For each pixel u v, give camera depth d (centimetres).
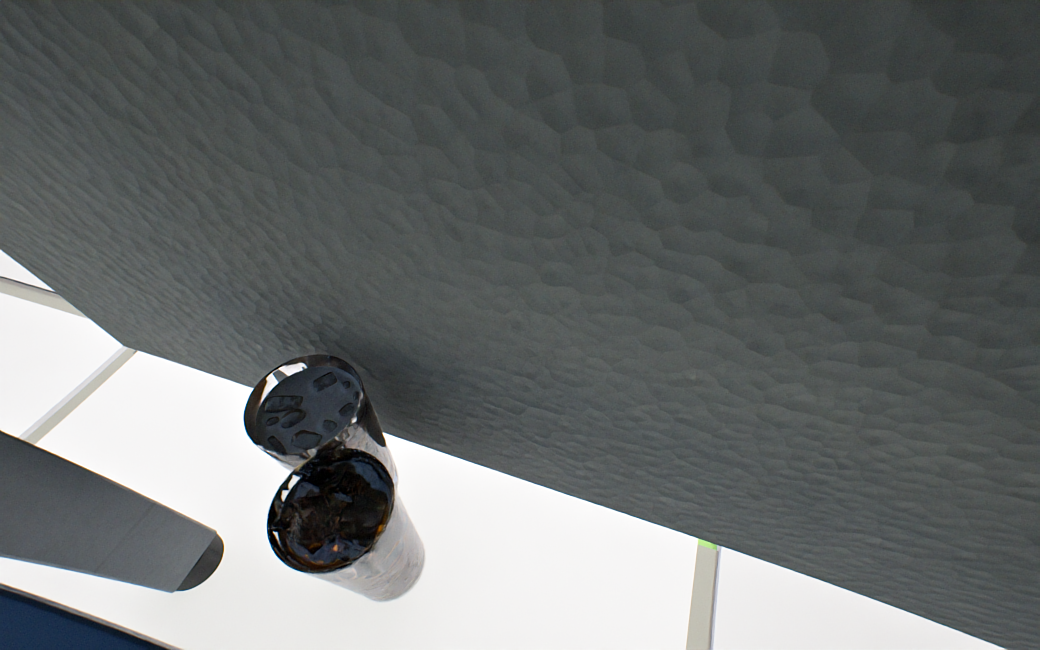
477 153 17.5
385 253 24.0
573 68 14.1
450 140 17.5
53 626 16.4
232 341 40.1
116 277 37.3
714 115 13.9
